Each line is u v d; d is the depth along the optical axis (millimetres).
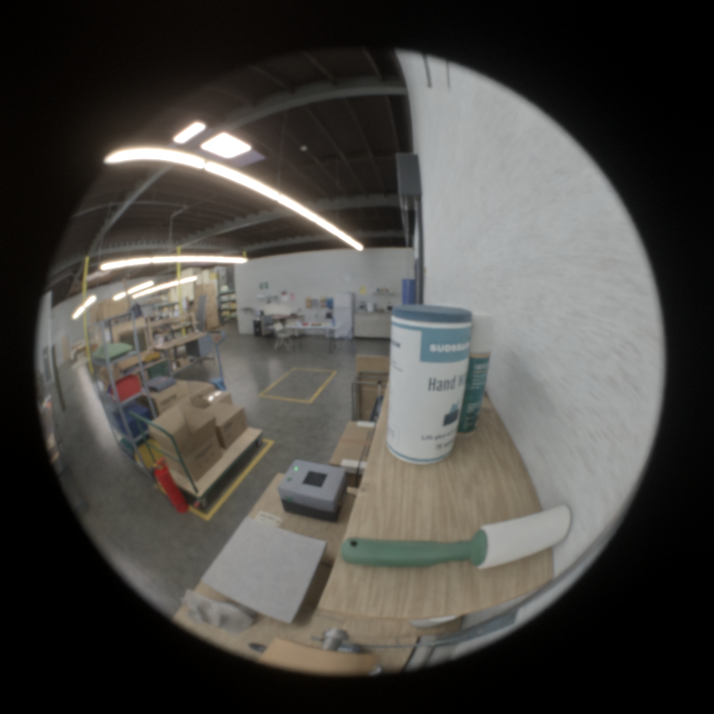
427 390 290
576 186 103
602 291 129
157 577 693
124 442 2016
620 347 105
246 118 1826
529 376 321
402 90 1379
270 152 3844
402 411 318
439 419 300
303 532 847
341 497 956
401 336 295
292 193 6810
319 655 81
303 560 655
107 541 551
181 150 816
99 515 841
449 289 1142
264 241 13593
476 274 641
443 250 1286
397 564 165
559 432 213
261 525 795
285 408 3785
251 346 7738
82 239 2505
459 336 271
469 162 500
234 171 1464
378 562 169
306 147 3612
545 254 246
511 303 398
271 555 660
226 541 1454
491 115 202
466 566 159
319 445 2885
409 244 17627
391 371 333
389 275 7980
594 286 143
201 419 2199
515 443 342
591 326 159
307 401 4020
